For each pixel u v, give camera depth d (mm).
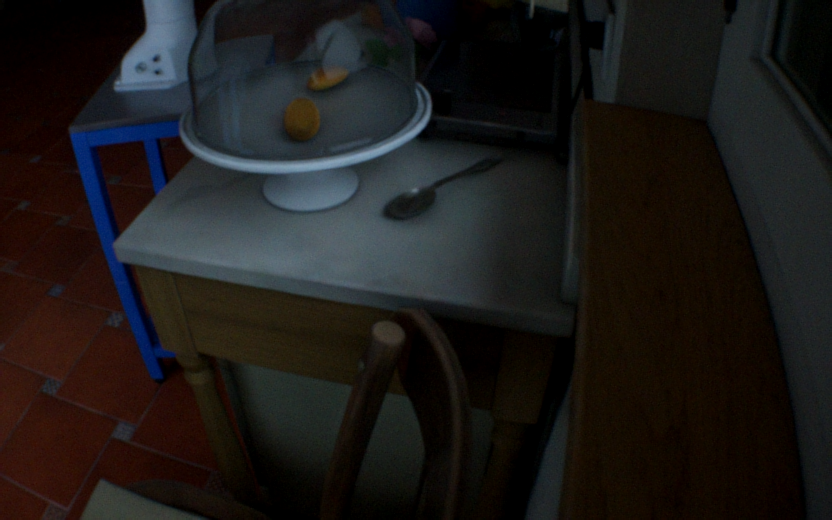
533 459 1007
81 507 1297
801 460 264
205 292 712
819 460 242
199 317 743
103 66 3677
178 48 1241
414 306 630
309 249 679
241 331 738
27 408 1529
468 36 1231
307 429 951
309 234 700
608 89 673
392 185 777
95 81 3462
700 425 290
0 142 2898
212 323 744
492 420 828
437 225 711
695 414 296
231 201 756
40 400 1555
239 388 930
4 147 2842
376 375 581
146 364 1580
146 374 1655
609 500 261
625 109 583
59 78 3595
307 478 1052
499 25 1298
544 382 662
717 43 525
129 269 1414
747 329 343
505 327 618
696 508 251
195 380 843
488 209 735
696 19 518
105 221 1293
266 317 710
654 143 528
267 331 725
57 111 3145
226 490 1374
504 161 823
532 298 614
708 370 319
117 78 1312
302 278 646
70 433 1475
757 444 276
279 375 882
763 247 388
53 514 1268
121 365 1678
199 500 861
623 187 468
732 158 481
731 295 368
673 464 273
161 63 1249
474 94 907
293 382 883
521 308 603
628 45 558
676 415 297
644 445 284
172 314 752
